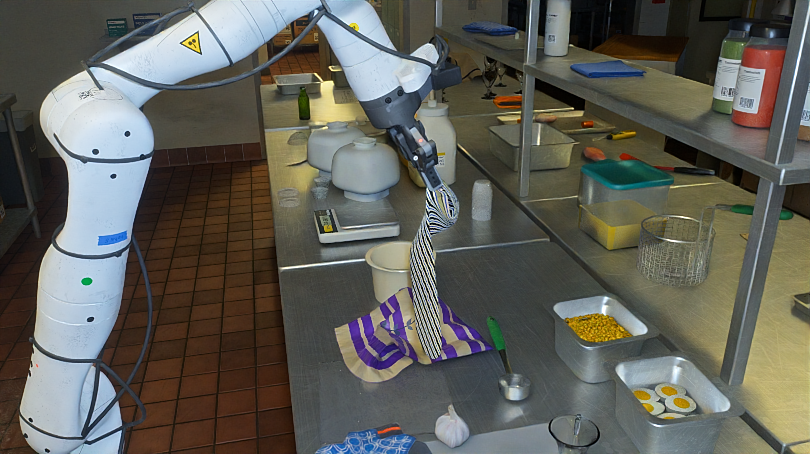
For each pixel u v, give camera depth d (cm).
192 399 265.7
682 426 100.4
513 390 117.9
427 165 89.9
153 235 419.6
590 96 162.7
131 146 67.7
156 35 71.9
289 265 172.5
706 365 128.9
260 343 302.7
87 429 85.5
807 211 353.3
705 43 603.8
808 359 130.2
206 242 408.2
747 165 111.8
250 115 552.3
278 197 219.8
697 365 111.7
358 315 148.5
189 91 534.5
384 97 83.5
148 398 266.7
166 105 534.8
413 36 556.8
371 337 138.9
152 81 73.4
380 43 81.0
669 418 106.9
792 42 100.3
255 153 564.8
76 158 65.4
